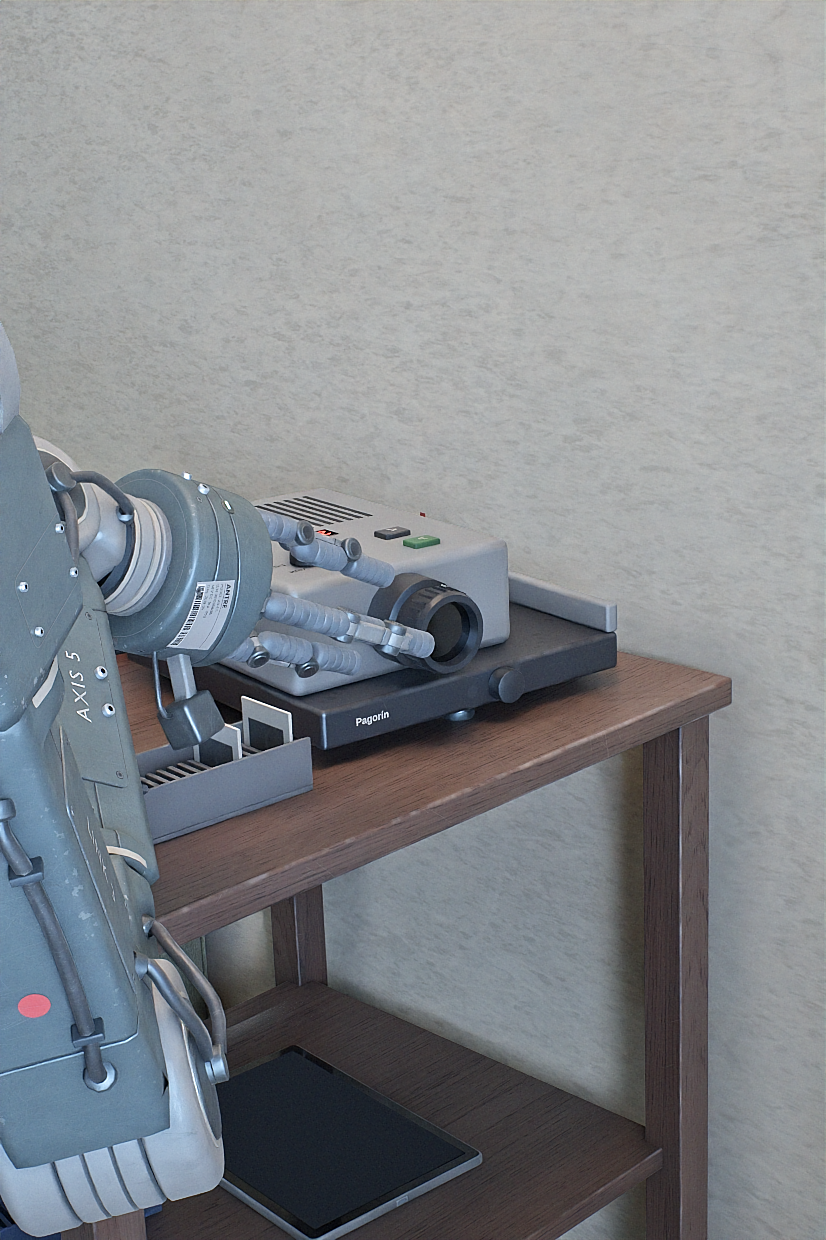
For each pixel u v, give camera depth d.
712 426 1.431
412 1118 1.585
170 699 1.448
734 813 1.501
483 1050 1.772
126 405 1.925
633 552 1.512
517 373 1.553
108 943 0.721
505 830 1.685
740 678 1.467
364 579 1.204
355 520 1.457
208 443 1.849
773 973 1.510
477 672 1.358
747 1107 1.562
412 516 1.462
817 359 1.354
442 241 1.577
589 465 1.523
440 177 1.563
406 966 1.822
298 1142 1.557
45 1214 0.786
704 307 1.411
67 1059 0.741
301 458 1.760
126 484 1.072
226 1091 1.637
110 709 0.930
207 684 1.404
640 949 1.604
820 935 1.470
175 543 1.037
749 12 1.329
